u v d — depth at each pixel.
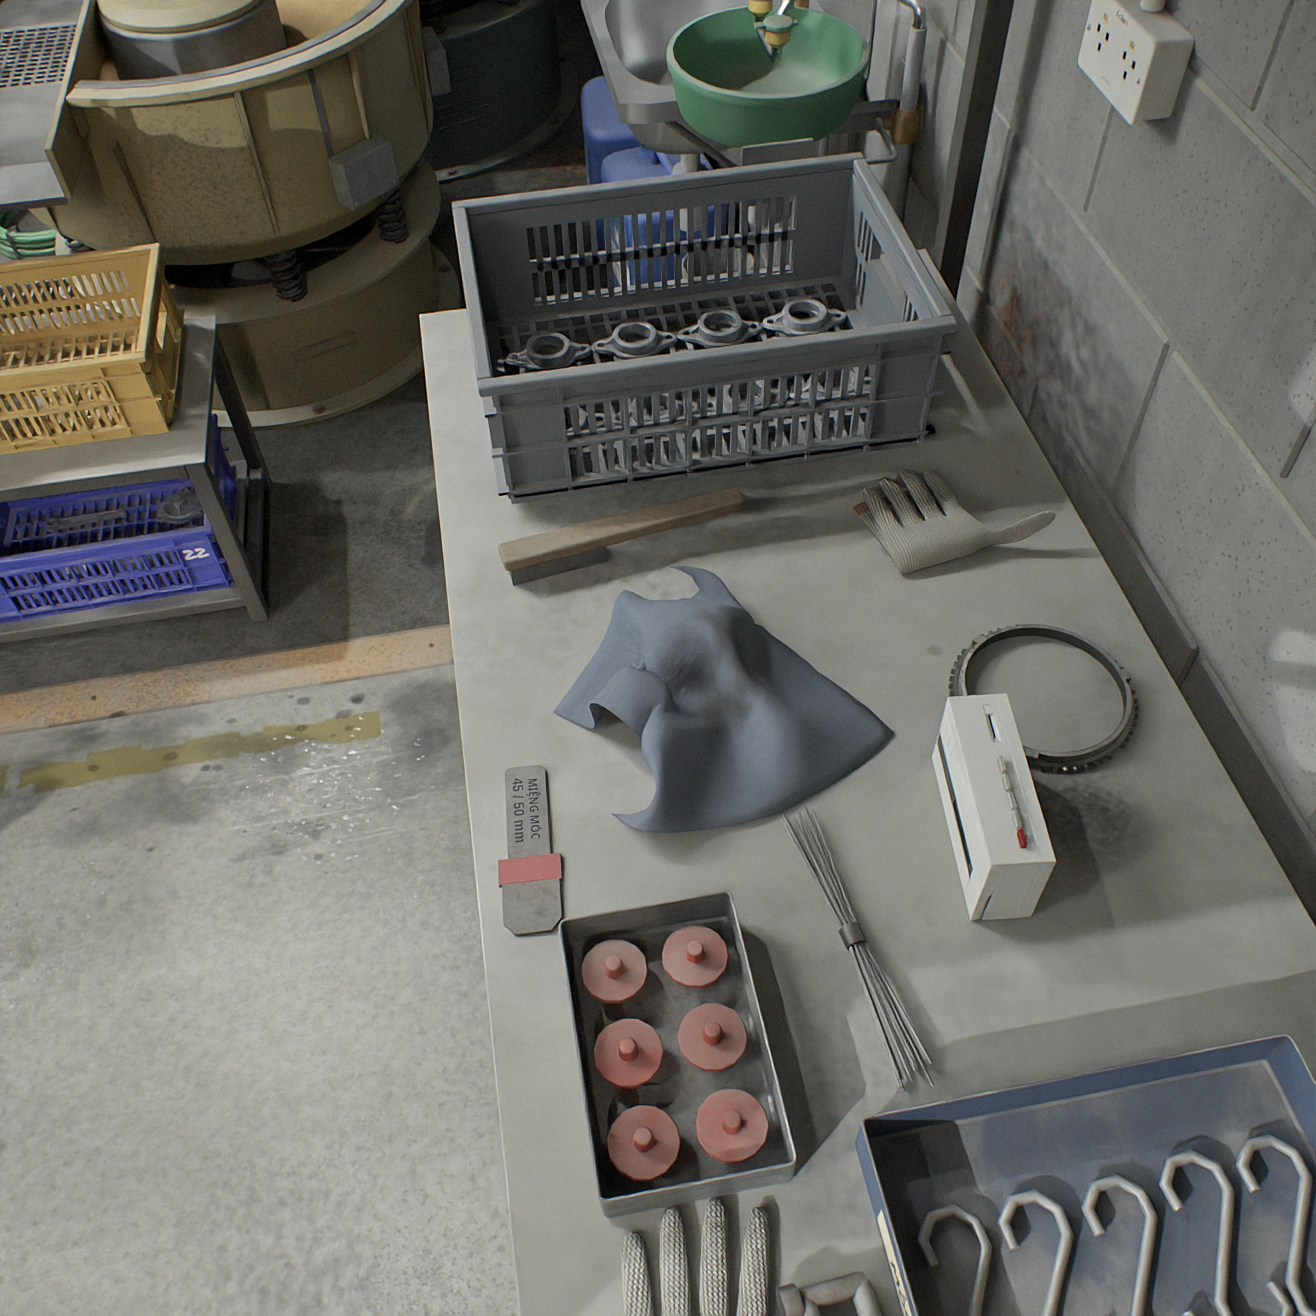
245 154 2.154
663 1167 0.796
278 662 2.199
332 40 2.122
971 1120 0.829
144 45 2.236
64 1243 1.594
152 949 1.855
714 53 1.652
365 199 2.299
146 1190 1.633
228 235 2.253
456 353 1.383
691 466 1.211
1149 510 1.184
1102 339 1.225
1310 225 0.893
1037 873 0.870
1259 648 1.040
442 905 1.889
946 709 0.959
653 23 2.045
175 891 1.917
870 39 1.742
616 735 1.042
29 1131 1.687
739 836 0.976
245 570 2.162
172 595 2.220
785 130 1.514
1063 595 1.129
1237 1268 0.767
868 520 1.190
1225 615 1.083
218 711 2.139
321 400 2.652
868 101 1.815
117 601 2.198
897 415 1.220
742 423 1.293
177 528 2.331
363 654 2.206
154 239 2.242
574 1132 0.833
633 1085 0.830
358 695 2.150
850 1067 0.856
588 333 1.374
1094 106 1.171
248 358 2.529
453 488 1.242
